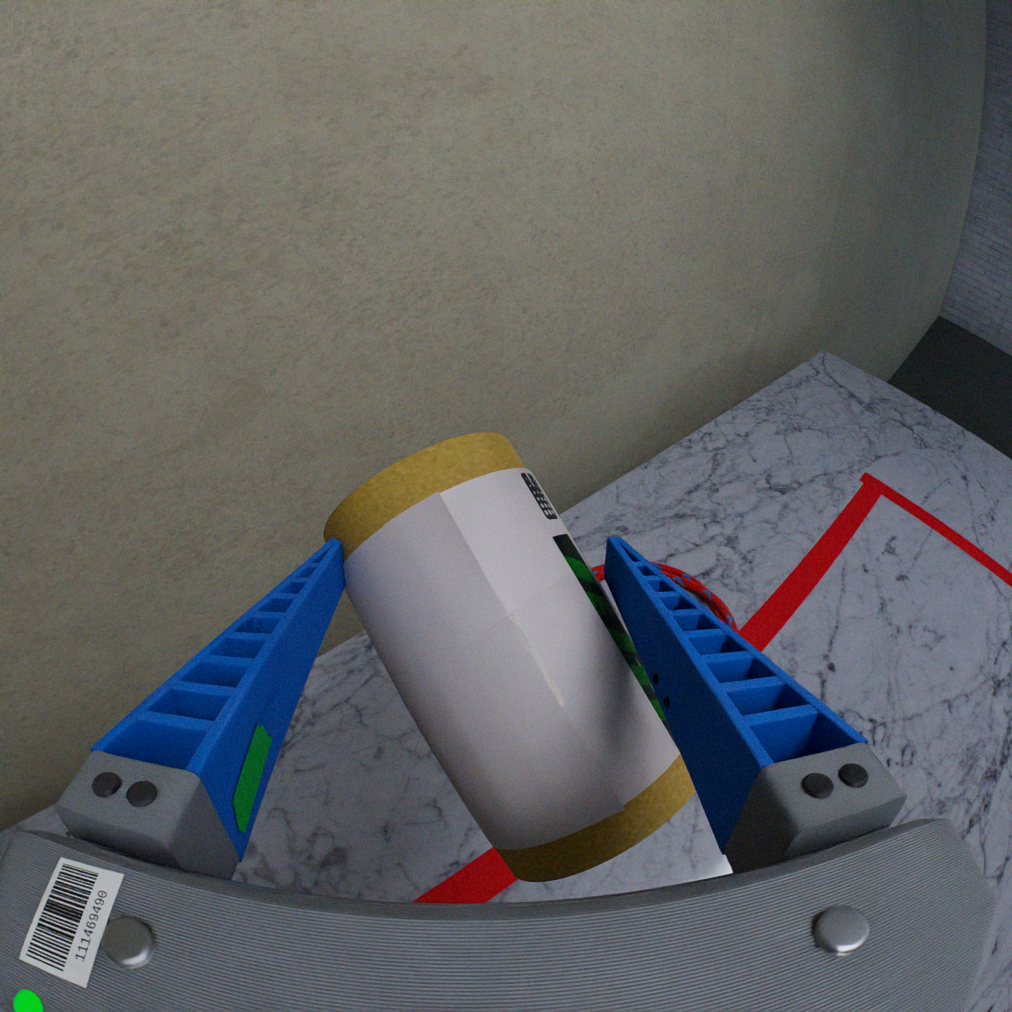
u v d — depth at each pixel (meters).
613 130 0.442
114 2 0.139
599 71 0.388
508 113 0.366
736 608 0.541
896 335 2.173
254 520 0.423
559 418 0.635
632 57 0.398
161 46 0.181
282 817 0.375
